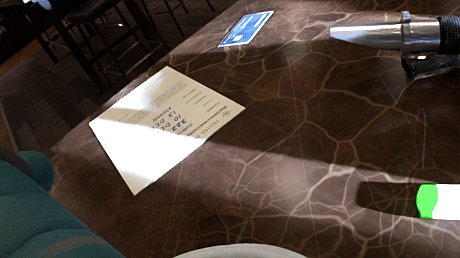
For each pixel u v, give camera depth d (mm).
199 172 356
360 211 252
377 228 237
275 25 523
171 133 424
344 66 383
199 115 427
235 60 493
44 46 4146
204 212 314
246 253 198
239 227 287
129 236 330
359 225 245
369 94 336
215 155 364
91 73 2800
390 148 280
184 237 302
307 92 377
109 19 4708
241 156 347
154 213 339
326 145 312
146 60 2993
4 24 5973
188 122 426
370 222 242
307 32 470
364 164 280
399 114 302
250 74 450
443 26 289
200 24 3086
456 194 219
